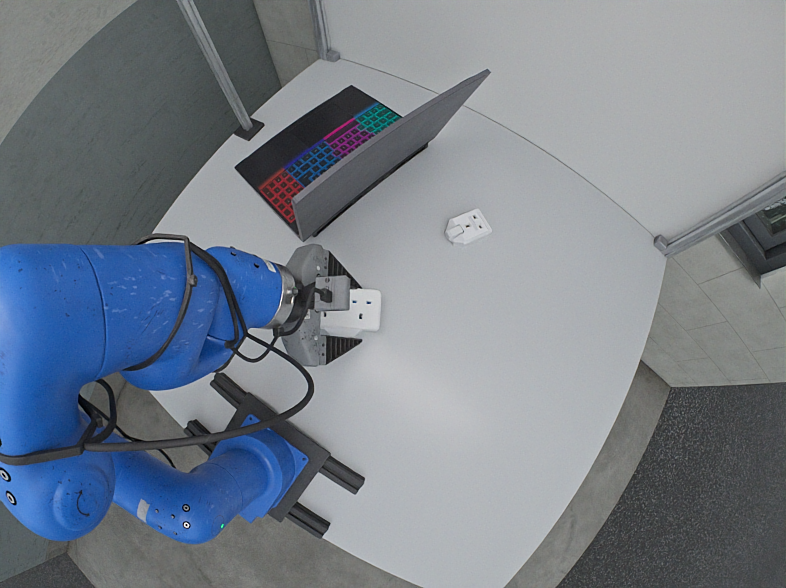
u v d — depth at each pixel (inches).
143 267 5.87
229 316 11.00
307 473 18.83
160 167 39.48
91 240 33.56
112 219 35.79
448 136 26.03
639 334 22.21
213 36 30.95
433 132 21.95
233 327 11.39
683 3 6.80
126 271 5.26
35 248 3.17
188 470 51.80
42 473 2.71
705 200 16.48
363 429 20.89
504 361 21.88
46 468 2.83
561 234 24.05
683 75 10.64
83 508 3.34
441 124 21.06
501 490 19.79
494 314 22.61
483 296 22.89
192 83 34.33
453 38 20.13
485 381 21.59
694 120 12.49
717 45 7.20
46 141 18.91
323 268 16.83
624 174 21.52
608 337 22.19
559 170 25.50
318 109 25.92
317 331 15.58
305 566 47.89
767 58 5.09
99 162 28.32
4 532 20.65
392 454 20.51
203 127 42.42
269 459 16.29
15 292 2.51
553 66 17.43
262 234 23.93
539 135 24.72
